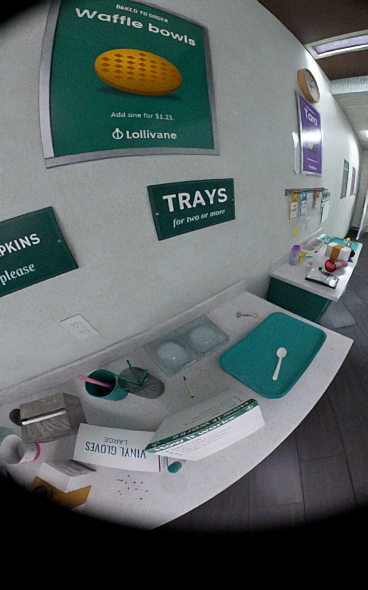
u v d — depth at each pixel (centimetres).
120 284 43.4
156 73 23.0
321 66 63.4
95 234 34.7
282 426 24.2
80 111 19.6
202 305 68.2
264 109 51.3
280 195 80.9
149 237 44.9
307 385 35.7
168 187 41.4
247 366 44.2
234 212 61.3
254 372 41.7
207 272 65.7
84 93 17.6
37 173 21.0
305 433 49.5
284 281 96.6
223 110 41.2
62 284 32.0
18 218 20.8
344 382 79.6
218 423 16.3
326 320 146.8
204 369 46.2
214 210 54.8
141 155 33.5
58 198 26.1
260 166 63.1
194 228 52.3
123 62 17.1
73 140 22.2
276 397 31.4
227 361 46.6
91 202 31.4
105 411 27.2
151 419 27.4
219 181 51.4
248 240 75.8
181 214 47.3
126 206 37.4
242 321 67.4
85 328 37.9
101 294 40.2
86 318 38.5
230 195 56.8
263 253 89.4
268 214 79.2
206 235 58.4
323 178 119.9
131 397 33.8
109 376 38.0
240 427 19.9
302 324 57.7
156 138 33.5
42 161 20.6
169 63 22.6
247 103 45.1
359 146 250.9
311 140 84.7
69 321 34.3
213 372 44.9
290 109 61.7
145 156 34.9
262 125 54.5
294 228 106.6
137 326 52.1
